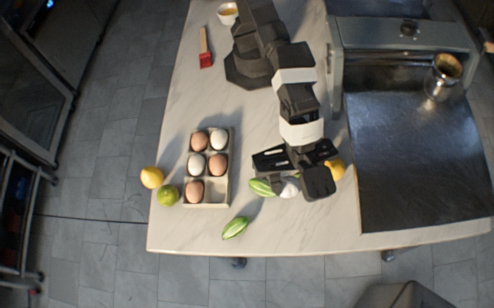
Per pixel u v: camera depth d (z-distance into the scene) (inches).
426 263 52.00
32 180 64.91
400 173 22.37
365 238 25.05
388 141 23.70
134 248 63.77
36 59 64.22
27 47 60.04
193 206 28.51
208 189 28.94
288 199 27.83
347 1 31.66
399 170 22.49
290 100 16.71
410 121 24.10
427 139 23.12
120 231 66.07
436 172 21.78
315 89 32.49
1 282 47.78
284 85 16.85
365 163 23.27
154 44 91.94
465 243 51.57
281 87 17.30
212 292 57.25
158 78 84.52
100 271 62.37
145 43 93.17
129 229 65.96
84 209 70.20
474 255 49.90
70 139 81.34
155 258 62.09
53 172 77.35
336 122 30.37
